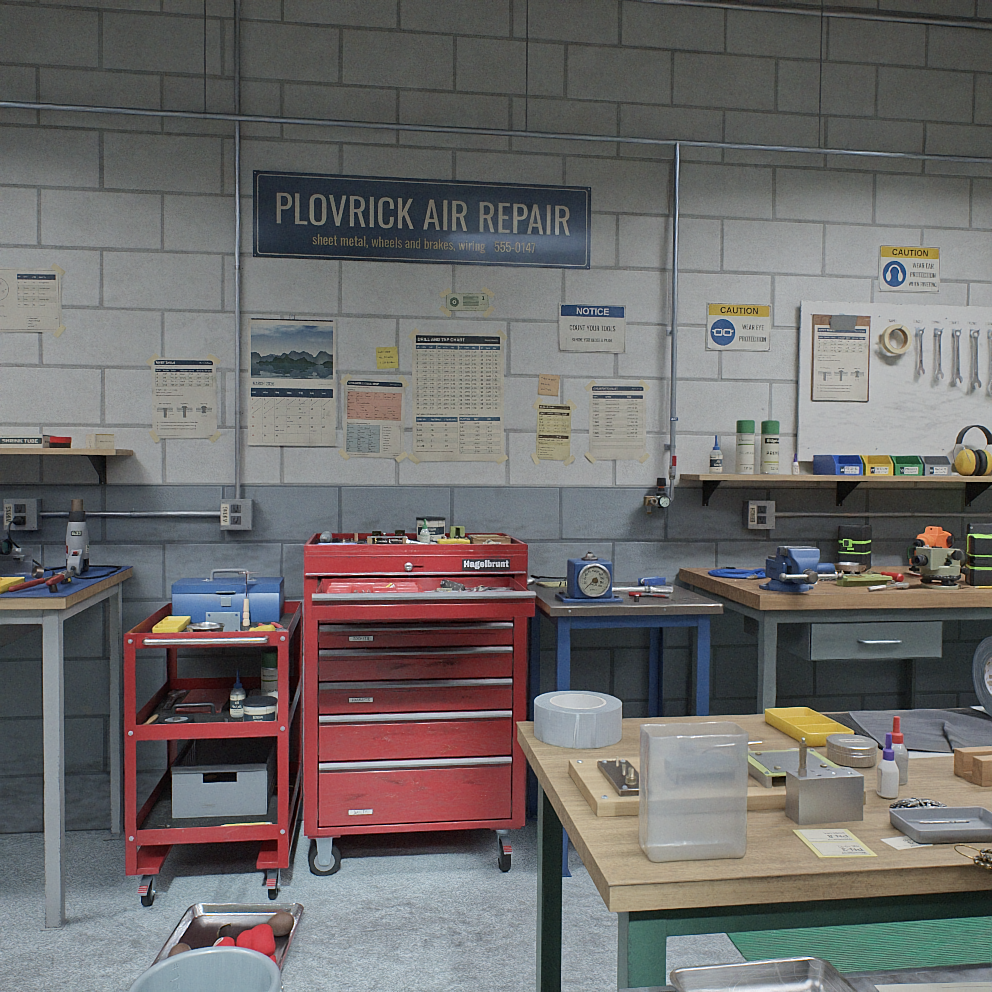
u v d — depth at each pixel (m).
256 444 3.159
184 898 2.656
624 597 2.950
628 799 1.045
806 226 3.404
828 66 3.393
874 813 1.056
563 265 3.283
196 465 3.140
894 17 3.395
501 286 3.260
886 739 1.107
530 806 3.296
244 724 2.586
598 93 3.281
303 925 2.507
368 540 2.916
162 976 1.820
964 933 2.482
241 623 2.923
